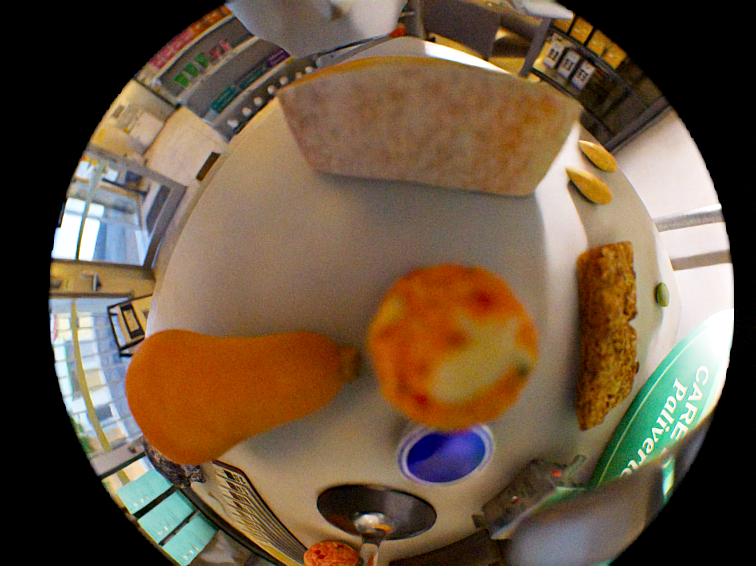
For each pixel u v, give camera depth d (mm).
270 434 91
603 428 75
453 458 70
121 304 453
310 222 87
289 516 94
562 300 79
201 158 1065
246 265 90
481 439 71
